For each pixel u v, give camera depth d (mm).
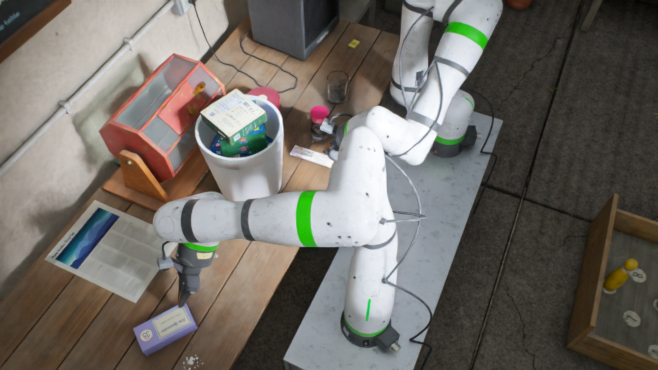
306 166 1780
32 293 1522
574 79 3068
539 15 3405
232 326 1463
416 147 1485
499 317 2249
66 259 1583
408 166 1949
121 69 1743
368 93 1974
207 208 1195
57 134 1583
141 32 1736
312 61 2075
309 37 2051
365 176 1118
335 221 1074
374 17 3072
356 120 1483
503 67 3127
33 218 1611
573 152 2761
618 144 2791
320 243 1114
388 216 1403
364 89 1986
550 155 2748
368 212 1078
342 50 2111
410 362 1540
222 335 1449
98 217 1667
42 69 1450
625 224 2388
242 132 1434
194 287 1386
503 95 2996
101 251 1598
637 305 2229
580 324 2074
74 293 1521
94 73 1636
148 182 1607
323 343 1573
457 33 1469
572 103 2960
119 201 1702
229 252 1595
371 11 2973
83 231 1638
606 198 2595
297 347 1567
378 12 3428
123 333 1453
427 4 1533
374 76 2026
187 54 2060
